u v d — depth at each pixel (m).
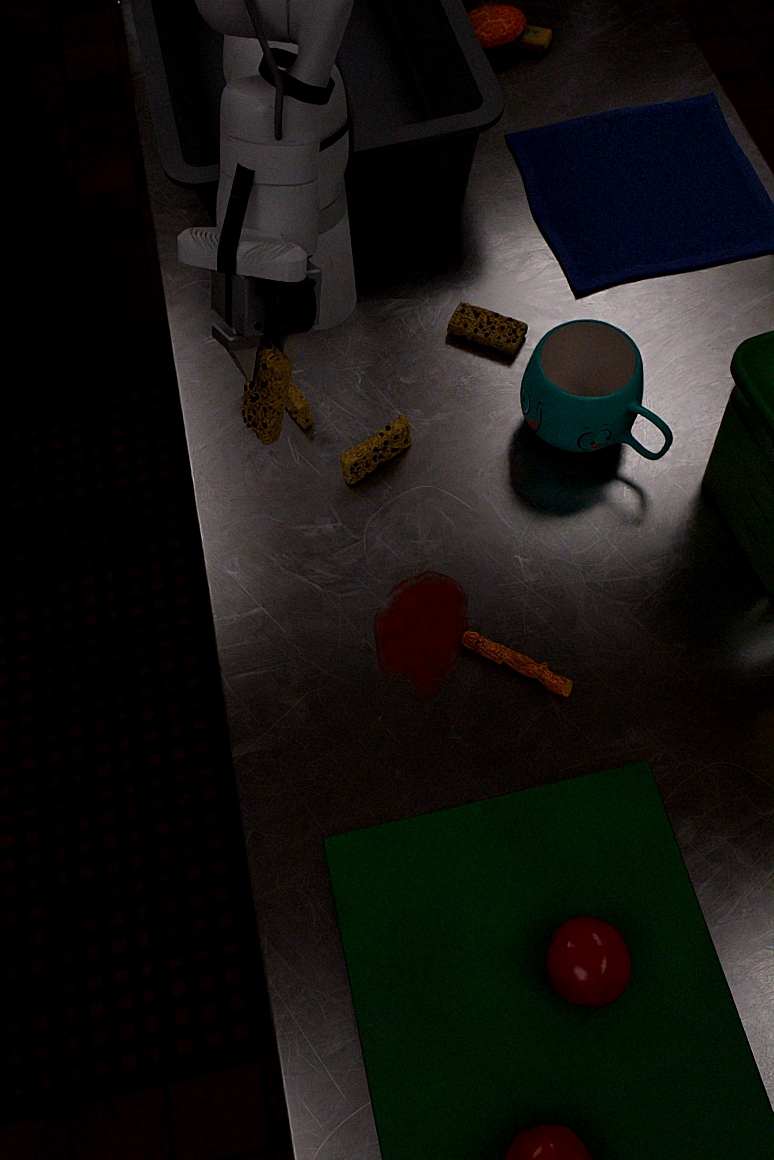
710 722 0.902
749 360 0.858
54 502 2.125
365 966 0.805
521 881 0.831
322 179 0.963
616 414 0.965
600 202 1.212
